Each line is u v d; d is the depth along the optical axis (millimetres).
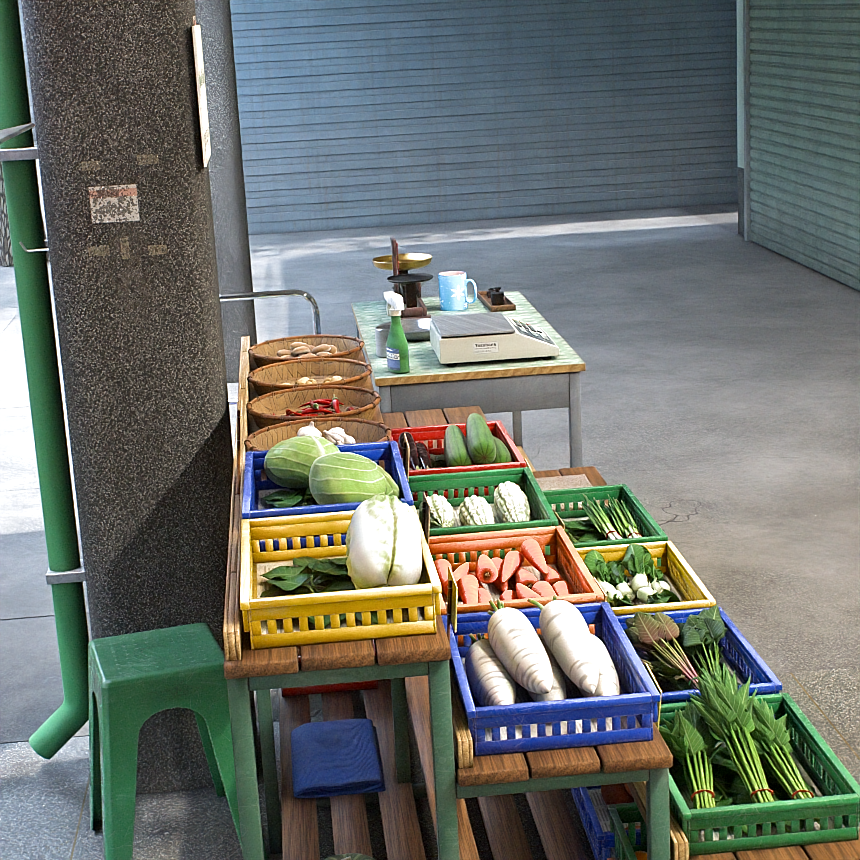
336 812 3484
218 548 3806
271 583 2591
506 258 11735
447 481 3649
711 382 7717
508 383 4673
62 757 4147
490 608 2852
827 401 7252
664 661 3143
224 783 3528
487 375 4649
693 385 7677
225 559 3822
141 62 3518
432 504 3447
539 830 3368
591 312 9573
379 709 3983
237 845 3661
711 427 6927
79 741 4234
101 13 3485
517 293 5824
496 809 3460
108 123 3542
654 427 6976
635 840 3023
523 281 10744
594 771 2425
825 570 5172
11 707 4468
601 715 2457
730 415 7104
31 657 4814
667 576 3733
